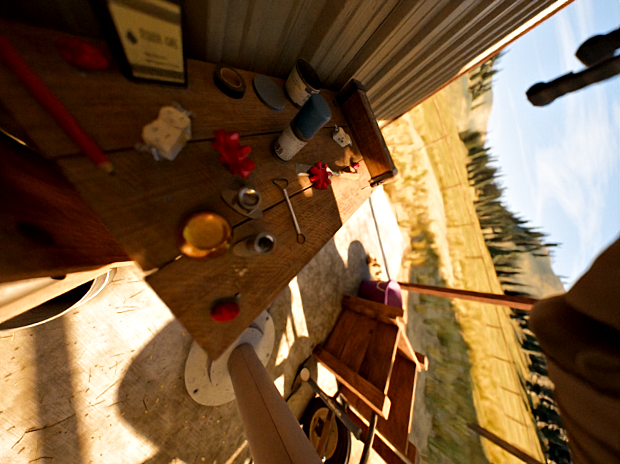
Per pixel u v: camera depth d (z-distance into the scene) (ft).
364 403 3.839
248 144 0.989
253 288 0.830
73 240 0.689
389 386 3.893
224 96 0.943
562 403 0.495
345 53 1.614
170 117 0.640
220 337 0.689
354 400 3.987
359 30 1.423
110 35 0.512
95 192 0.533
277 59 1.262
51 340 1.740
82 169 0.523
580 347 0.407
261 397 1.653
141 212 0.602
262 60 1.218
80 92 0.553
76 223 0.795
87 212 0.983
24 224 0.512
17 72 0.459
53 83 0.514
